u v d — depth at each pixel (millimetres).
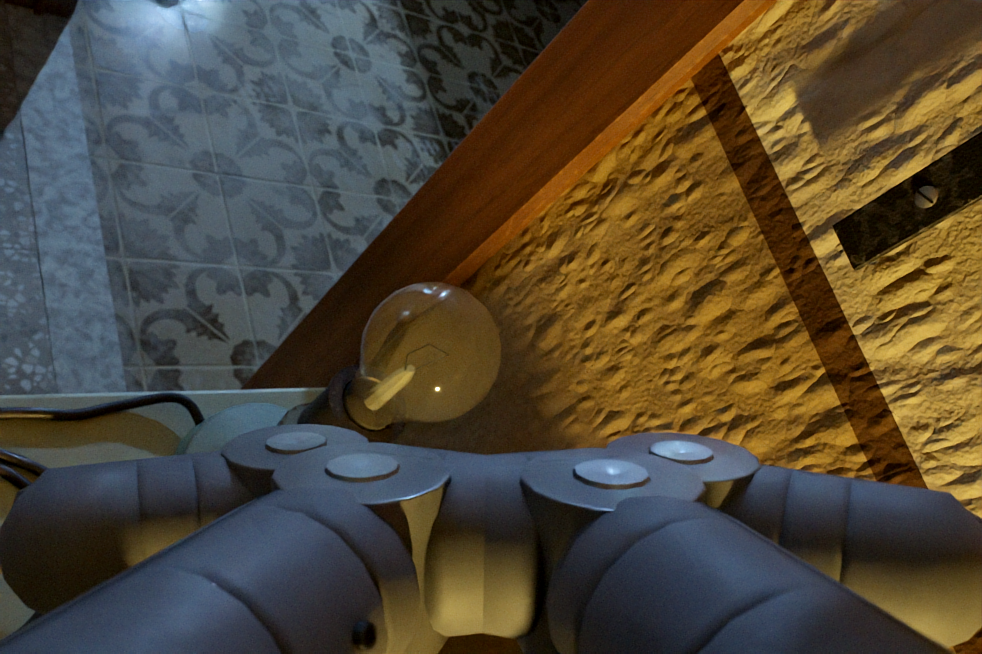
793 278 316
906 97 283
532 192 408
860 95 295
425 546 93
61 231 1343
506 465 100
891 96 287
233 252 1515
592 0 375
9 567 96
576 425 406
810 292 311
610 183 387
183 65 1641
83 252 1349
